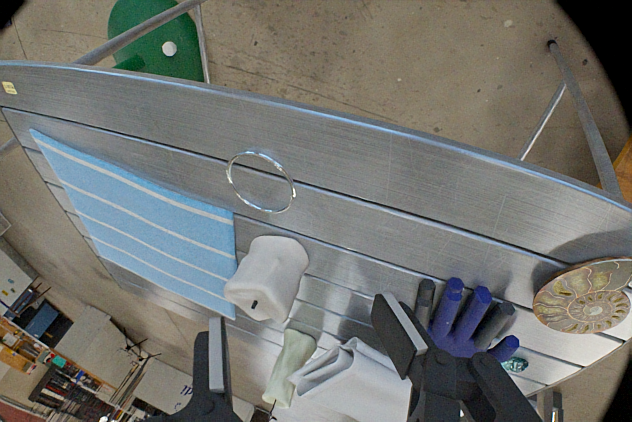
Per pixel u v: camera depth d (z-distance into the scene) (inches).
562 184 7.13
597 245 7.81
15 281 179.10
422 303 11.63
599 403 61.51
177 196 13.57
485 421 4.56
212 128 10.22
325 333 18.81
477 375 4.51
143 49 35.39
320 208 11.10
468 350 12.82
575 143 28.59
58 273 163.79
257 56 35.51
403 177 8.90
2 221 127.29
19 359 277.51
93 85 10.67
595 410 64.48
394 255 11.46
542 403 22.41
